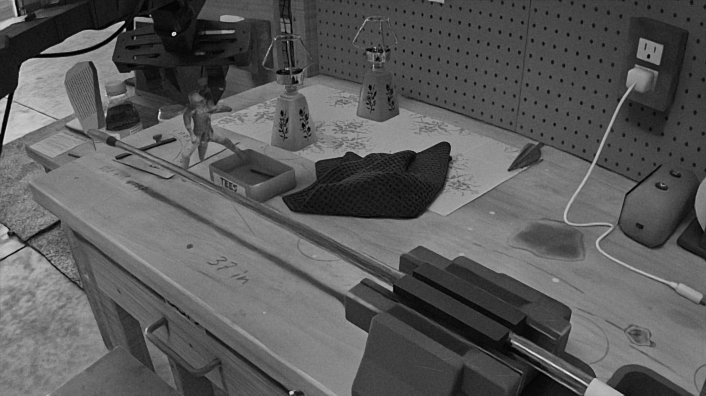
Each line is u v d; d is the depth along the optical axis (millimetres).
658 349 570
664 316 605
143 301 832
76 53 394
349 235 716
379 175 718
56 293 2166
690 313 609
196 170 858
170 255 703
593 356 565
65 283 2207
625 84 693
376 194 720
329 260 681
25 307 2119
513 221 734
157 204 793
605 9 682
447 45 908
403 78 1016
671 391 474
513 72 855
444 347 397
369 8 965
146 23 1354
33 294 2173
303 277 661
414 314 421
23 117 3665
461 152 870
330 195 724
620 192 796
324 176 772
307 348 583
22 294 2178
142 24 1367
